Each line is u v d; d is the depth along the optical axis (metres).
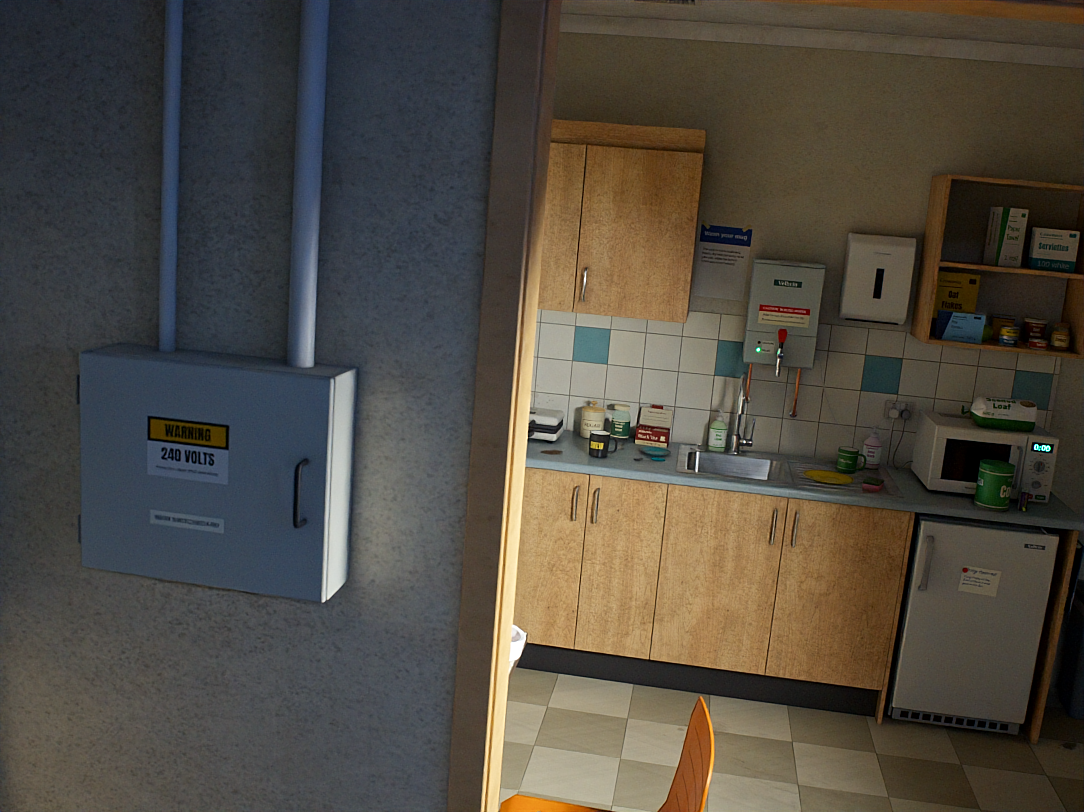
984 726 4.037
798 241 4.375
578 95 4.412
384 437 1.635
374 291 1.596
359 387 1.627
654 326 4.525
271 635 1.728
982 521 3.968
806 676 4.101
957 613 3.957
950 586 3.943
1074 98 4.103
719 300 4.470
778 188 4.350
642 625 4.171
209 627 1.744
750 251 4.413
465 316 1.580
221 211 1.612
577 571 4.174
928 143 4.223
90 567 1.631
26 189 1.658
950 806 3.535
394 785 1.741
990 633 3.950
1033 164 4.172
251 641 1.736
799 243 4.375
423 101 1.533
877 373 4.409
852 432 4.469
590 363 4.598
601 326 4.561
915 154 4.239
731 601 4.095
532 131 1.500
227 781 1.793
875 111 4.234
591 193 4.151
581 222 4.177
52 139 1.636
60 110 1.625
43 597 1.787
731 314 4.472
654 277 4.170
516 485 1.650
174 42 1.536
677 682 4.254
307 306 1.565
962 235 4.250
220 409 1.547
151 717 1.794
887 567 3.974
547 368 4.632
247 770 1.782
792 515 3.997
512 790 3.450
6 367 1.720
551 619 4.228
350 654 1.711
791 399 4.486
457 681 1.671
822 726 4.047
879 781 3.670
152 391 1.560
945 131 4.205
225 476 1.565
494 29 1.498
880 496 3.960
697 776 2.285
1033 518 3.836
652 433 4.483
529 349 1.632
